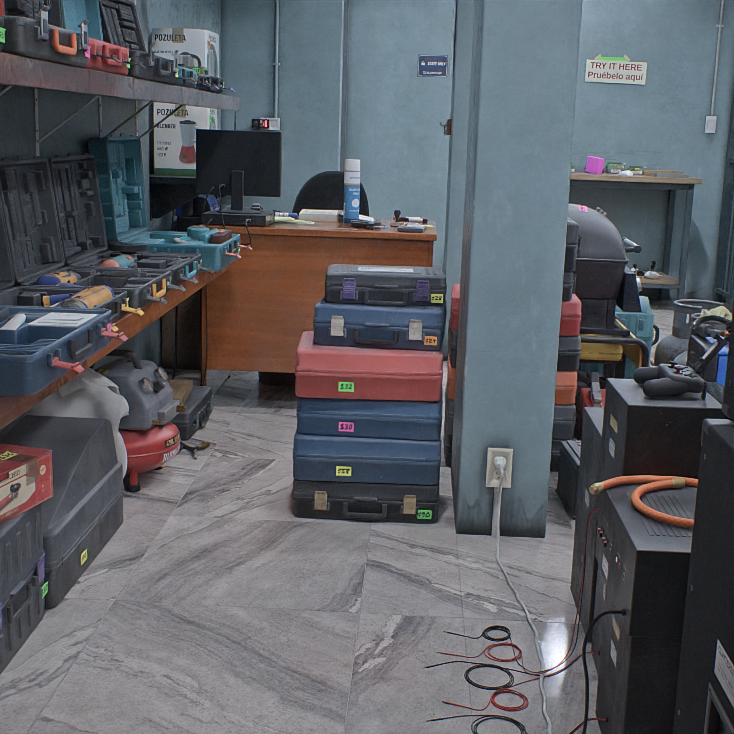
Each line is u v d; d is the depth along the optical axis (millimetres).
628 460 2103
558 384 3668
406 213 7817
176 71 3136
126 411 3232
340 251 4300
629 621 1799
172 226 5113
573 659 2407
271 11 6309
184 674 2286
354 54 7602
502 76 2865
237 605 2624
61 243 3213
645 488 2017
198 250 3663
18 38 1962
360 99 7664
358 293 3168
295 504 3218
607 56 7524
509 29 2839
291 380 4871
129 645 2406
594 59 7532
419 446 3155
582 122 7625
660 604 1787
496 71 2863
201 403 4154
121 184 3982
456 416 3430
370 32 7566
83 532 2745
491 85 2871
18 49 1966
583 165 7687
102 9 3610
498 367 3029
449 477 3652
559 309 2988
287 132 6449
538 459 3080
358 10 7539
